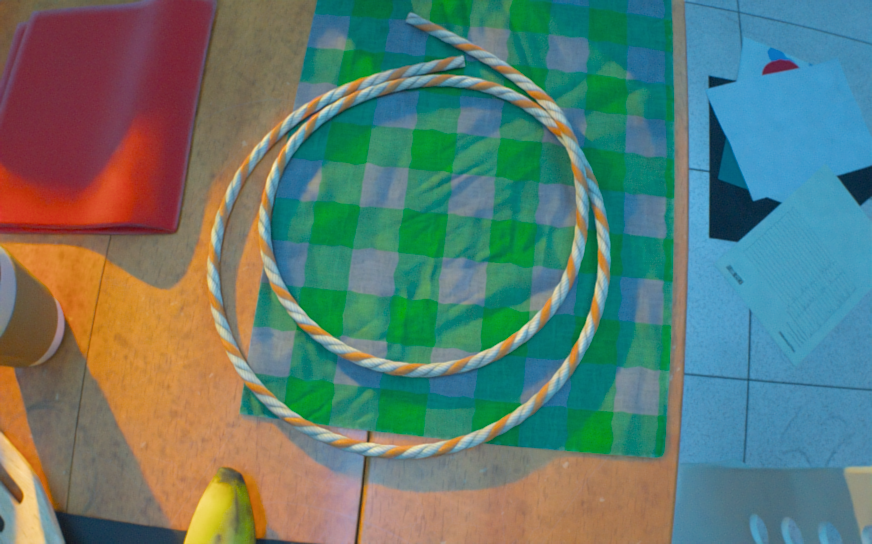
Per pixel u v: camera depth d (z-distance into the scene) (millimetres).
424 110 423
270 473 377
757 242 1182
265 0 443
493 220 408
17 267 331
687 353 1141
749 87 1246
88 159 411
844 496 428
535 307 397
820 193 1202
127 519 370
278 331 393
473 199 411
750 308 1157
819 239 1184
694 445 1108
